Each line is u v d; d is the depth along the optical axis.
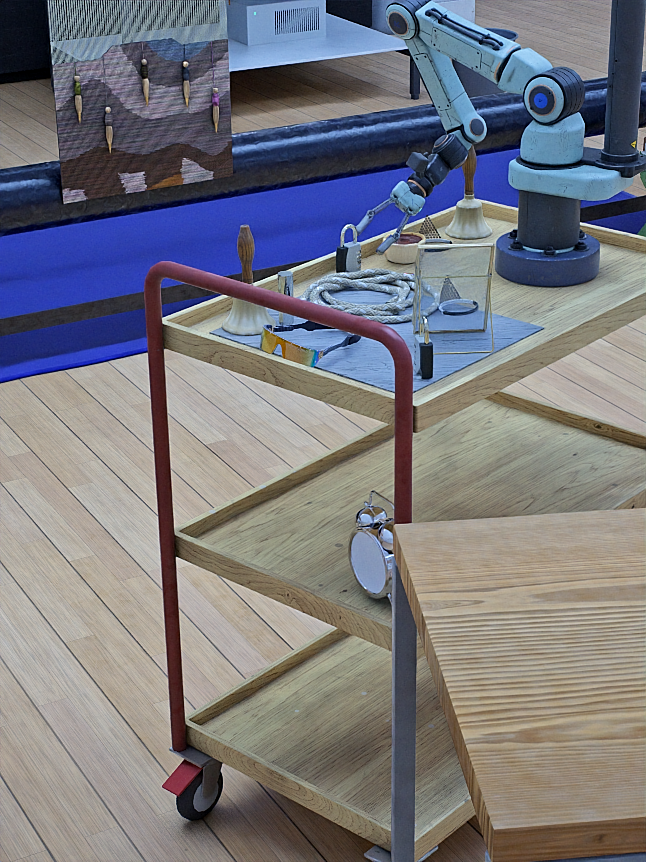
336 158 4.886
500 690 1.452
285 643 3.389
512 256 2.738
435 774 2.740
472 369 2.425
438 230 3.007
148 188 4.625
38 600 3.558
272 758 2.786
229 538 2.727
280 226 5.832
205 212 5.991
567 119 2.669
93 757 3.048
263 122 7.145
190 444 4.248
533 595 1.597
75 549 3.758
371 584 2.523
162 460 2.615
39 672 3.306
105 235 5.771
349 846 2.810
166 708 3.186
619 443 3.030
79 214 4.574
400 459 2.268
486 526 1.724
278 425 4.344
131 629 3.446
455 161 2.838
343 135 4.895
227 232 5.781
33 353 4.801
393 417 2.285
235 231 5.789
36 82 7.878
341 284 2.722
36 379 4.644
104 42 7.559
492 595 1.598
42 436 4.305
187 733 2.842
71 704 3.203
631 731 1.395
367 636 2.463
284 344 2.453
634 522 1.728
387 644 2.440
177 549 2.697
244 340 2.534
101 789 2.962
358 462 2.975
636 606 1.576
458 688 1.456
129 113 4.519
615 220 5.836
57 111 4.420
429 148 5.030
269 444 4.241
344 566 2.638
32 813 2.903
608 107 2.663
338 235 5.733
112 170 4.555
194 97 4.594
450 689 1.455
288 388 2.404
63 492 4.015
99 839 2.837
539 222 2.726
